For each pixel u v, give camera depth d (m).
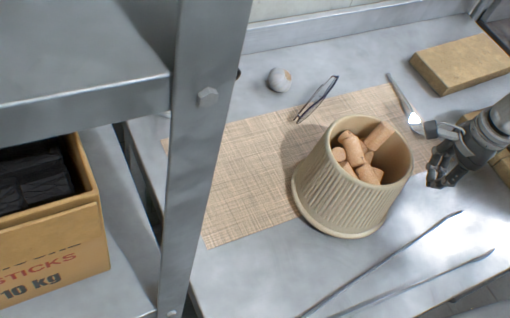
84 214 0.413
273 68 0.883
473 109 0.990
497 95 1.033
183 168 0.293
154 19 0.244
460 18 1.180
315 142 0.848
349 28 1.028
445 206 0.825
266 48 0.956
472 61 1.033
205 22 0.200
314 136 0.856
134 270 0.569
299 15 0.977
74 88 0.208
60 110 0.212
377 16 1.038
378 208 0.670
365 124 0.716
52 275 0.502
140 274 0.567
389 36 1.079
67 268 0.505
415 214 0.802
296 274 0.694
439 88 0.985
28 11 0.229
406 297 0.709
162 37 0.238
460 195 0.847
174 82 0.225
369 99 0.942
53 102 0.206
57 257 0.474
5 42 0.215
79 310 0.530
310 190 0.702
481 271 0.763
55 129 0.220
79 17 0.234
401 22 1.101
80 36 0.227
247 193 0.756
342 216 0.686
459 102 0.994
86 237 0.455
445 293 0.727
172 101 0.236
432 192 0.838
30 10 0.230
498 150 0.696
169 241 0.380
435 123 0.664
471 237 0.798
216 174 0.765
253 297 0.661
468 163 0.679
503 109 0.619
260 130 0.838
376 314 0.684
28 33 0.221
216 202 0.735
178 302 0.541
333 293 0.689
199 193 0.332
